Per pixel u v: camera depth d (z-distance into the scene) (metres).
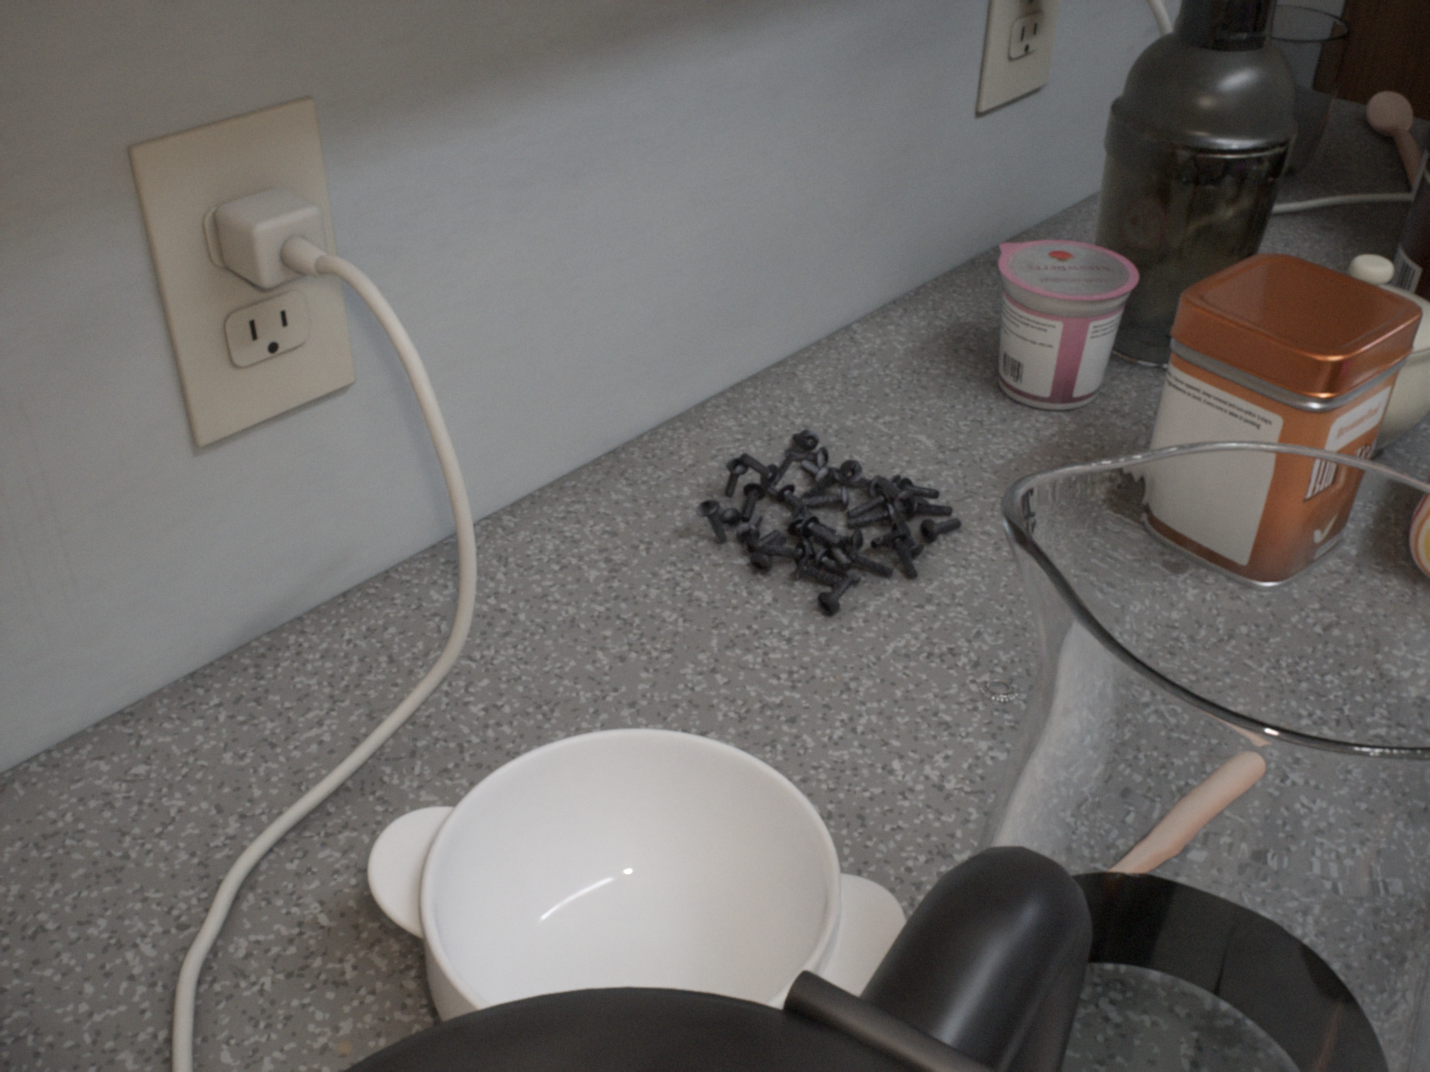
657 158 0.657
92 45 0.450
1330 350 0.563
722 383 0.765
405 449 0.617
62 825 0.510
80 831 0.508
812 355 0.794
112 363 0.500
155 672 0.568
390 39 0.528
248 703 0.562
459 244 0.592
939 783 0.533
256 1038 0.442
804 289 0.785
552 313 0.648
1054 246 0.752
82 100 0.455
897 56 0.760
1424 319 0.682
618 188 0.647
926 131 0.809
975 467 0.706
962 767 0.540
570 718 0.558
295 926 0.476
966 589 0.627
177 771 0.532
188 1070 0.427
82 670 0.542
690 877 0.478
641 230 0.669
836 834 0.512
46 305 0.474
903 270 0.851
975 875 0.231
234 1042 0.441
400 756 0.540
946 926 0.221
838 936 0.414
